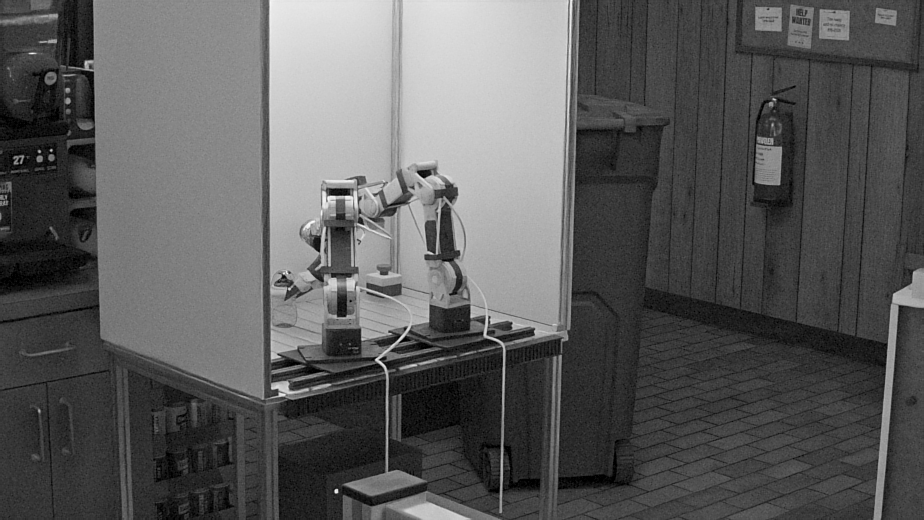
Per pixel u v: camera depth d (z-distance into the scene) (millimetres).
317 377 3523
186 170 3514
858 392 6283
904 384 3945
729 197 7166
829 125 6720
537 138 4033
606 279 5072
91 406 4026
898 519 4005
